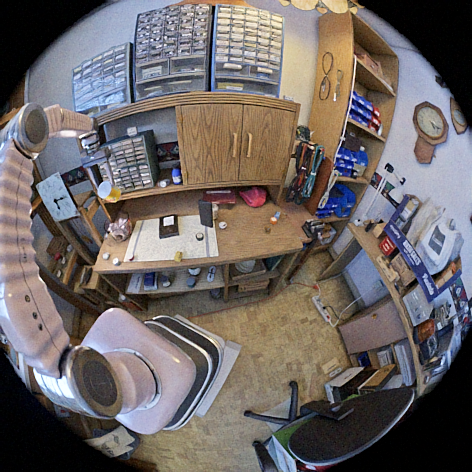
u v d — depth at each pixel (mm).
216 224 805
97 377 82
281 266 936
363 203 1019
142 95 443
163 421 126
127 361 176
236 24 239
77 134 248
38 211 473
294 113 546
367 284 986
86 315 852
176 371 234
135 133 517
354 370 545
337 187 1120
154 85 472
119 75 307
